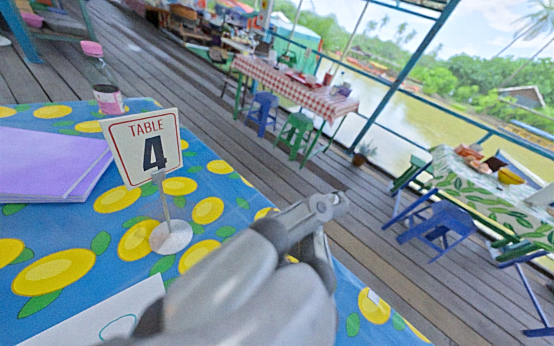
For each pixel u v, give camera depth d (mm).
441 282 1362
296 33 6237
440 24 1561
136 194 372
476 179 1131
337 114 1498
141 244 308
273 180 1641
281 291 59
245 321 50
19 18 1769
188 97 2341
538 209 1067
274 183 1615
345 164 2294
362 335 308
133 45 3169
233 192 454
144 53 3043
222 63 4961
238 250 65
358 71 2148
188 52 3901
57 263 259
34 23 1930
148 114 173
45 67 1863
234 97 2812
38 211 298
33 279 240
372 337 310
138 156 188
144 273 280
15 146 331
